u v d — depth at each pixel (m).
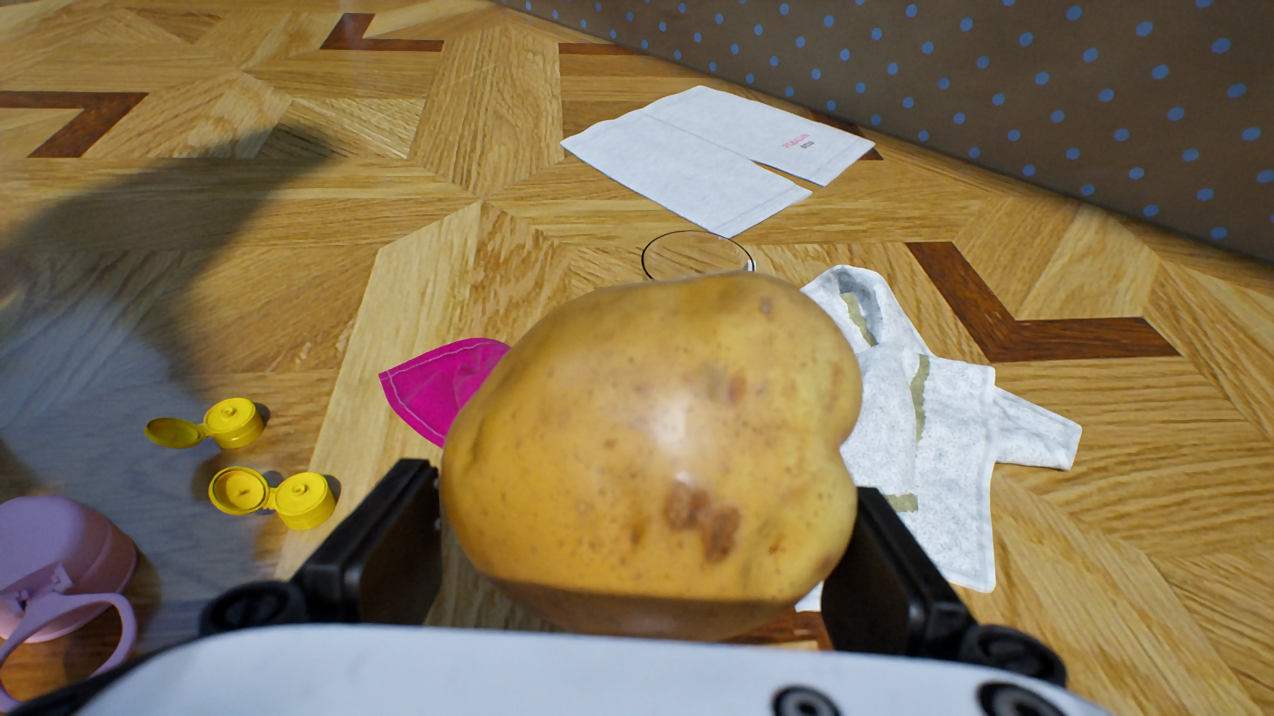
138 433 0.417
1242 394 0.501
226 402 0.419
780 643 0.341
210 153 0.686
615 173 0.695
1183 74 0.607
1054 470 0.436
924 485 0.414
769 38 0.842
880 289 0.484
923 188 0.717
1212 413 0.484
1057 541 0.396
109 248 0.557
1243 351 0.540
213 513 0.378
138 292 0.517
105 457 0.402
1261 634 0.360
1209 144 0.621
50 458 0.400
